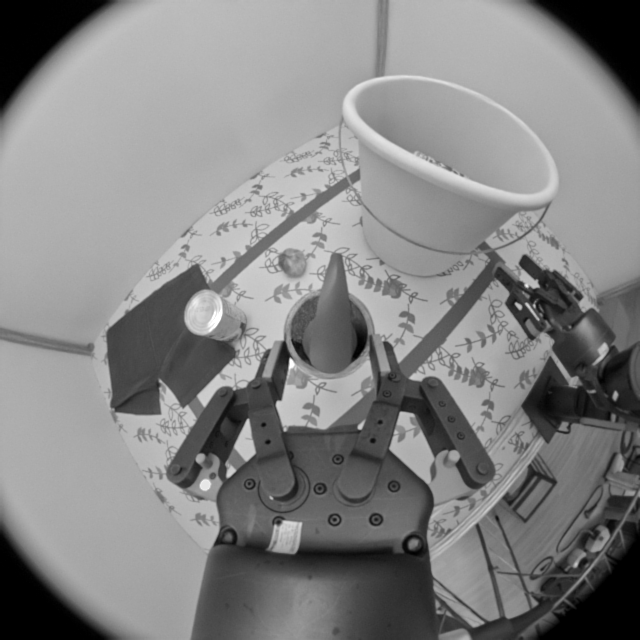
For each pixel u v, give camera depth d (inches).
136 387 15.97
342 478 2.49
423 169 6.28
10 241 5.69
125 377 17.00
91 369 17.35
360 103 8.47
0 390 5.54
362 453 2.85
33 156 4.26
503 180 10.21
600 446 31.25
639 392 2.29
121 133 8.53
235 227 19.33
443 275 16.45
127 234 14.91
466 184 5.92
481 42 6.99
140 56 5.00
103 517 8.02
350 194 18.98
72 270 12.08
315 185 19.61
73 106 4.39
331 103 18.37
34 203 6.20
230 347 16.03
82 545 4.81
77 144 6.49
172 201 16.33
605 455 29.67
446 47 9.59
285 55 10.94
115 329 18.36
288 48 10.41
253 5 5.57
